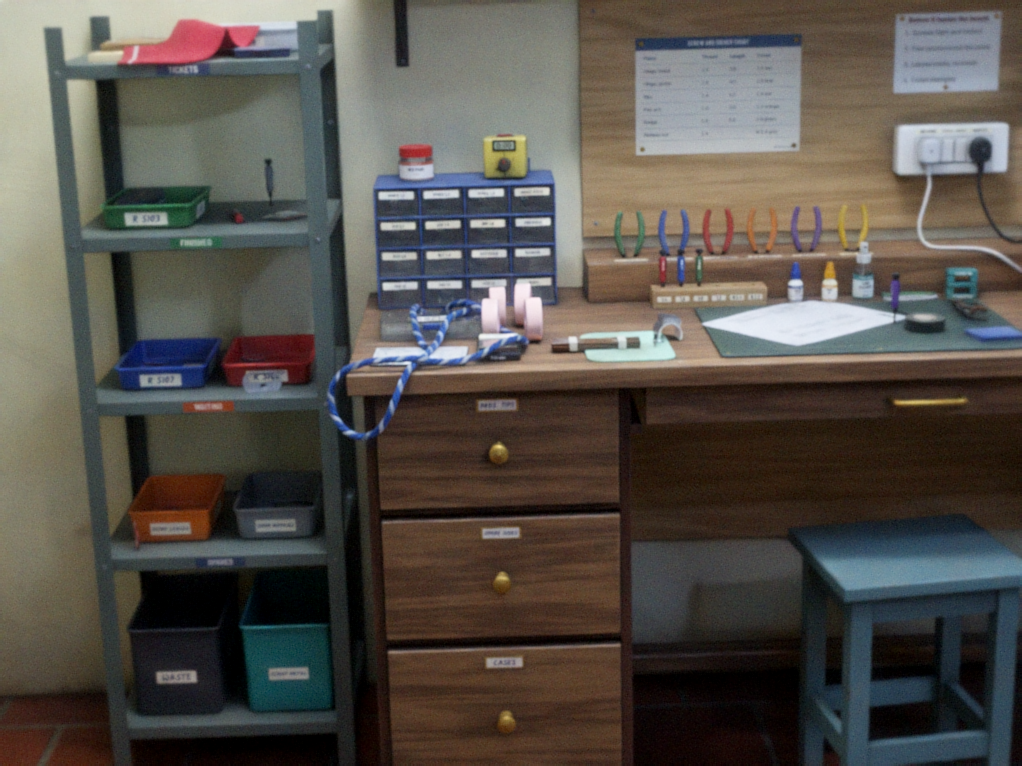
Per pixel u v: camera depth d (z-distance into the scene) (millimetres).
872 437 3177
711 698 3223
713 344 2663
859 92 3021
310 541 2922
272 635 2948
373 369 2566
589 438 2606
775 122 3032
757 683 3281
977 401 2603
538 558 2657
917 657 3113
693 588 3284
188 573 3255
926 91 3023
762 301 2917
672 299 2913
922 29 2993
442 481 2620
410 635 2688
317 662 2964
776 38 2993
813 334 2685
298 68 2653
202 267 3096
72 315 2748
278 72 2654
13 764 3038
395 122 3033
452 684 2712
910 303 2887
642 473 3187
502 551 2653
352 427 3175
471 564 2658
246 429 3180
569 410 2594
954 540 2765
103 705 3262
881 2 2980
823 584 2761
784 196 3069
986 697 2720
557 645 2703
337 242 3081
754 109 3025
